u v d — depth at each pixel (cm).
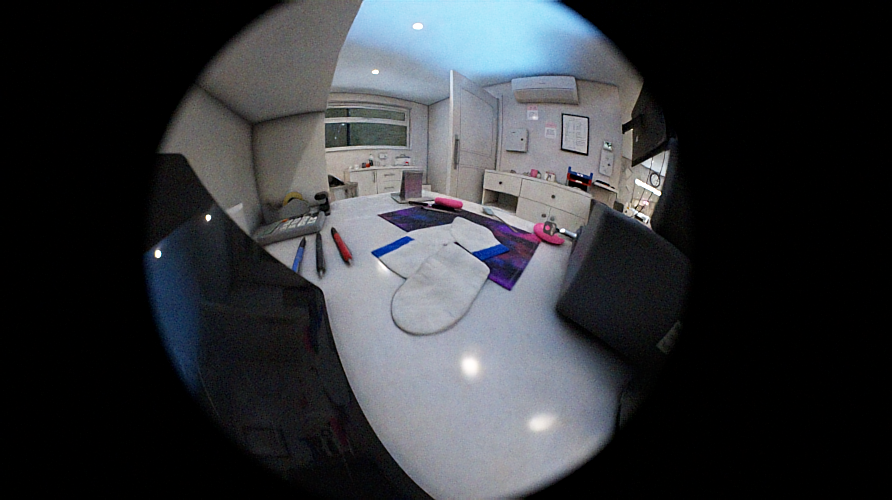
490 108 139.7
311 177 40.6
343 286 13.8
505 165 175.2
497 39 45.3
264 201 33.2
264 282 6.0
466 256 16.8
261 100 12.8
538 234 24.2
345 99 164.3
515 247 21.0
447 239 22.6
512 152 159.7
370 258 18.4
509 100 128.0
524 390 5.2
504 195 188.9
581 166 93.8
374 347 8.7
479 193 189.8
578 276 7.7
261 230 26.9
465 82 105.9
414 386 6.4
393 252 19.4
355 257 18.5
